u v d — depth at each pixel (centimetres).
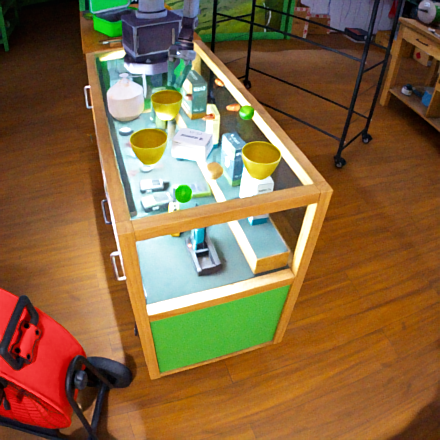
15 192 226.3
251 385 153.4
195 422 140.3
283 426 140.9
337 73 392.0
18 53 406.1
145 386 149.4
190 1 108.7
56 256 193.4
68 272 186.9
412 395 150.4
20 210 215.3
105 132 113.5
